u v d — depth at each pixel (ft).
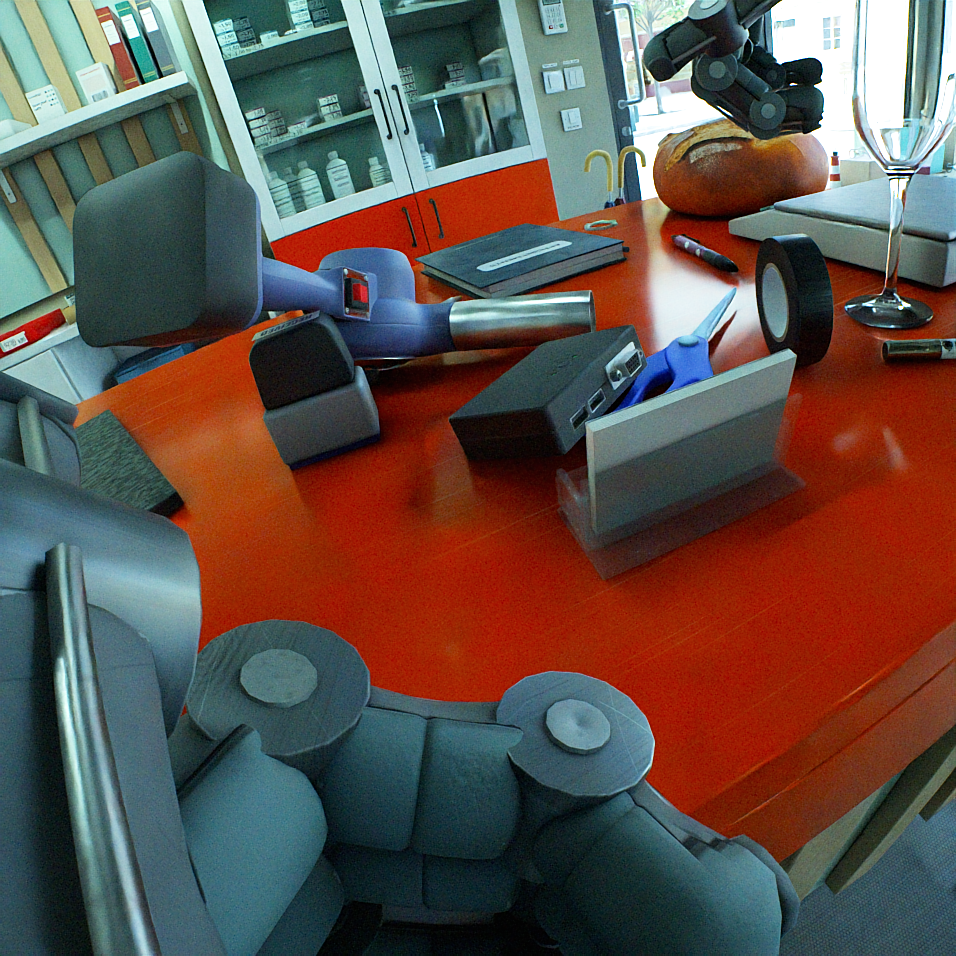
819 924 2.187
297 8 4.382
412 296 1.239
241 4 4.911
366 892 0.191
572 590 0.655
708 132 1.864
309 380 0.975
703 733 0.466
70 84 4.599
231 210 0.616
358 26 4.436
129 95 4.386
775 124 0.720
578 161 7.145
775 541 0.632
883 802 1.298
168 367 2.044
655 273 1.534
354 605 0.716
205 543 0.921
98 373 5.483
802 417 0.819
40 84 4.539
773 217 1.473
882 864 2.307
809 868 0.960
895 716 0.556
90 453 1.376
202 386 1.689
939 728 0.745
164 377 1.933
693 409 0.594
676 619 0.581
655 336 1.178
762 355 1.009
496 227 5.868
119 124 5.011
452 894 0.190
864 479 0.673
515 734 0.166
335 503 0.928
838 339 0.995
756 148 1.727
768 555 0.618
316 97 5.654
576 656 0.576
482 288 1.561
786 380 0.620
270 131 4.865
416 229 5.582
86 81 4.302
